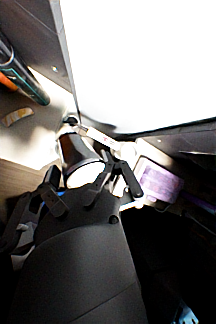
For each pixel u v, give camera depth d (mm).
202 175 656
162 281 1068
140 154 518
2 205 1070
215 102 183
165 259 1317
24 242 86
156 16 118
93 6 135
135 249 1475
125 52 172
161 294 1056
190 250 2291
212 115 212
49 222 89
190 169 651
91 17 147
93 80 284
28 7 148
